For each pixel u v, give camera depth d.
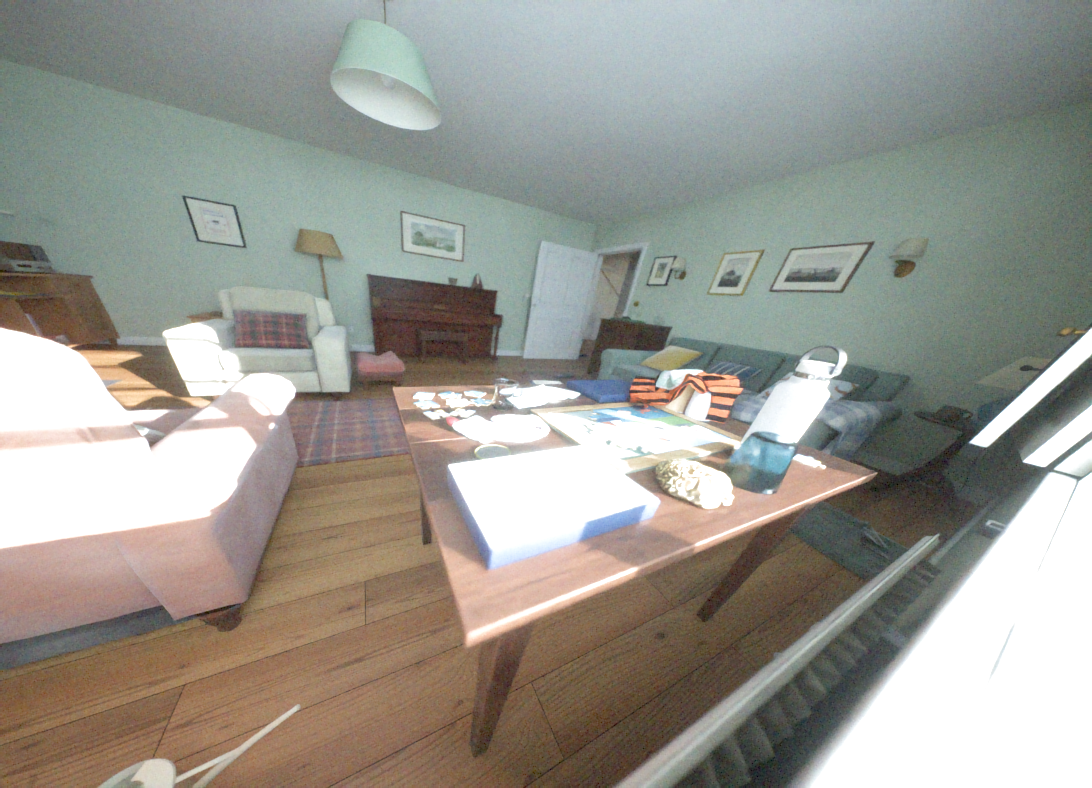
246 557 0.726
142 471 0.490
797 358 2.257
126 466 0.467
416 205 3.406
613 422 0.685
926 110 1.583
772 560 1.154
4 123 2.184
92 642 0.602
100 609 0.594
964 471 1.812
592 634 0.815
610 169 2.637
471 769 0.558
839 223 2.180
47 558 0.499
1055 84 1.351
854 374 1.991
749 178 2.512
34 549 0.483
